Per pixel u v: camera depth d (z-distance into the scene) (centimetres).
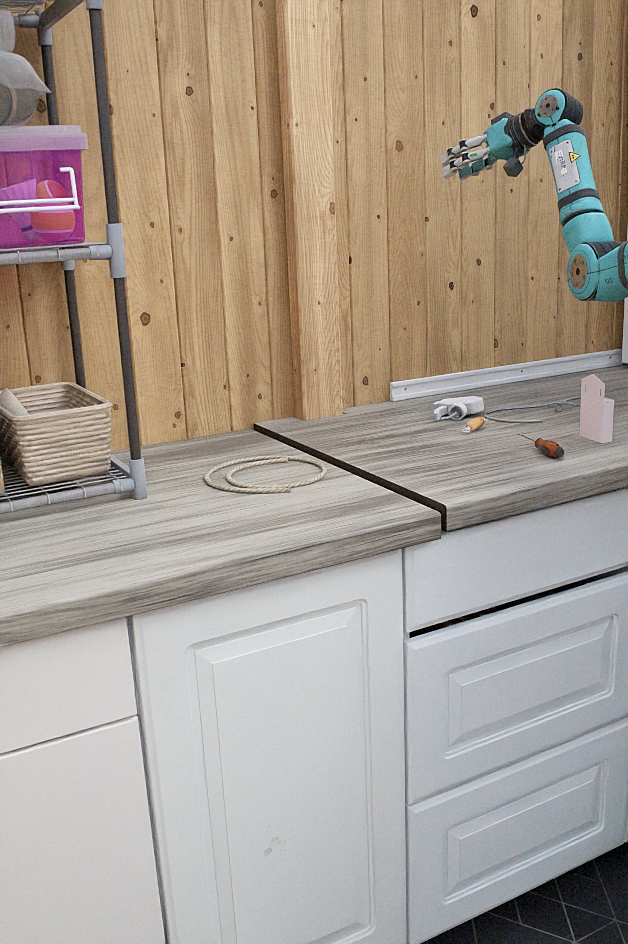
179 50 168.2
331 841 144.3
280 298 189.9
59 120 161.1
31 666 113.7
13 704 113.6
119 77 164.2
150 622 120.2
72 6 137.4
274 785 136.3
